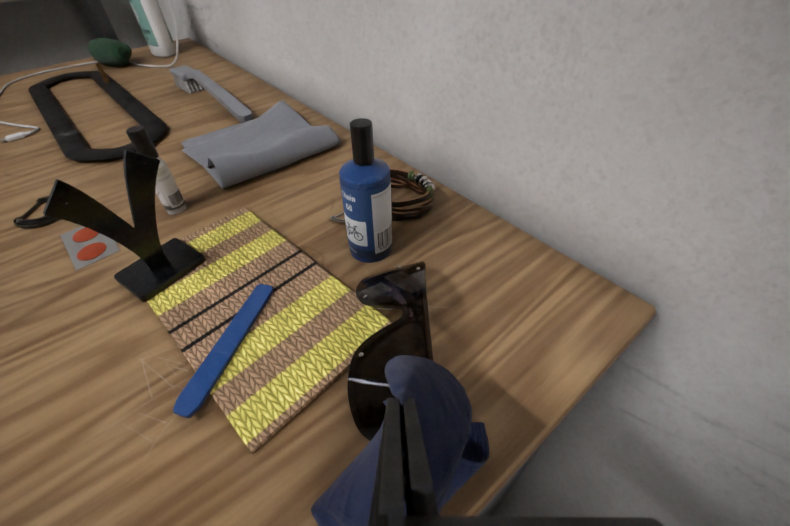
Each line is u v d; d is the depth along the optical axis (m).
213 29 0.830
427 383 0.170
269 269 0.333
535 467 0.575
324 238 0.368
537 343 0.272
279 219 0.393
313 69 0.559
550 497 0.581
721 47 0.201
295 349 0.271
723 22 0.196
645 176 0.261
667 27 0.215
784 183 0.206
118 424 0.241
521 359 0.263
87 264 0.354
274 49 0.633
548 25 0.266
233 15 0.705
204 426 0.238
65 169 0.493
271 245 0.356
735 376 0.274
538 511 0.637
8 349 0.288
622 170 0.271
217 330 0.287
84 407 0.251
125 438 0.235
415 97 0.410
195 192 0.439
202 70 0.778
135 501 0.209
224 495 0.209
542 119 0.303
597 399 0.399
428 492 0.074
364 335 0.278
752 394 0.270
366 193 0.286
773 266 0.226
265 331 0.284
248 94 0.665
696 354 0.290
